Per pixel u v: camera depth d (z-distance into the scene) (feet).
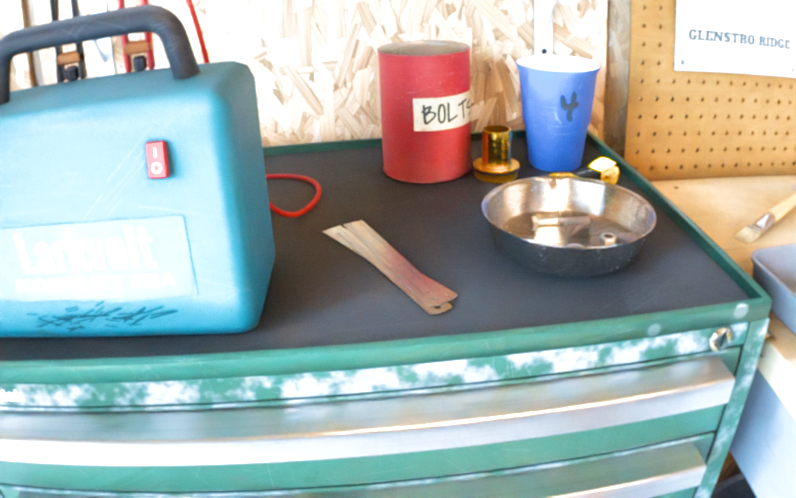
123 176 1.377
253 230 1.539
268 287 1.793
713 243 1.810
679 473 1.595
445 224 2.093
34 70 2.616
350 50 2.680
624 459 1.670
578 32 2.703
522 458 1.651
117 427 1.442
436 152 2.352
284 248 1.999
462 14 2.644
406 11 2.625
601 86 2.815
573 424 1.466
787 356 1.698
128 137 1.339
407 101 2.284
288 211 2.246
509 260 1.861
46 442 1.392
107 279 1.484
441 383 1.522
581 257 1.635
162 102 1.324
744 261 2.229
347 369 1.486
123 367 1.444
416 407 1.484
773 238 2.377
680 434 1.677
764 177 2.970
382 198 2.305
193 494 1.635
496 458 1.642
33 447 1.397
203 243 1.451
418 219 2.136
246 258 1.495
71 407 1.494
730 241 2.377
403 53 2.496
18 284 1.486
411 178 2.407
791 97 2.834
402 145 2.369
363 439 1.432
